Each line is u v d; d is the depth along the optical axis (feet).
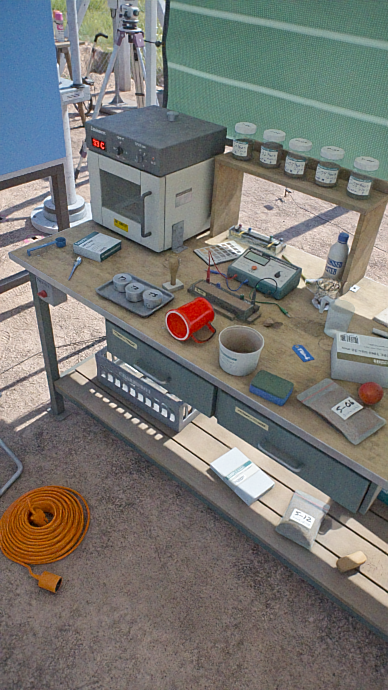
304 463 4.272
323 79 5.294
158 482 6.621
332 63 5.151
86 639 5.136
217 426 6.507
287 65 5.491
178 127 5.656
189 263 5.805
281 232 12.293
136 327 4.839
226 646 5.162
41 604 5.370
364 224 4.982
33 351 8.448
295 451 4.277
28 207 12.535
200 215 6.136
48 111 7.726
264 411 4.155
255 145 5.882
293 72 5.477
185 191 5.703
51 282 5.438
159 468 6.126
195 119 5.924
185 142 5.338
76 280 5.400
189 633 5.236
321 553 5.258
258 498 5.713
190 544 5.986
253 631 5.287
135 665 4.983
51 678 4.857
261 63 5.692
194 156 5.554
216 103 6.302
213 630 5.272
